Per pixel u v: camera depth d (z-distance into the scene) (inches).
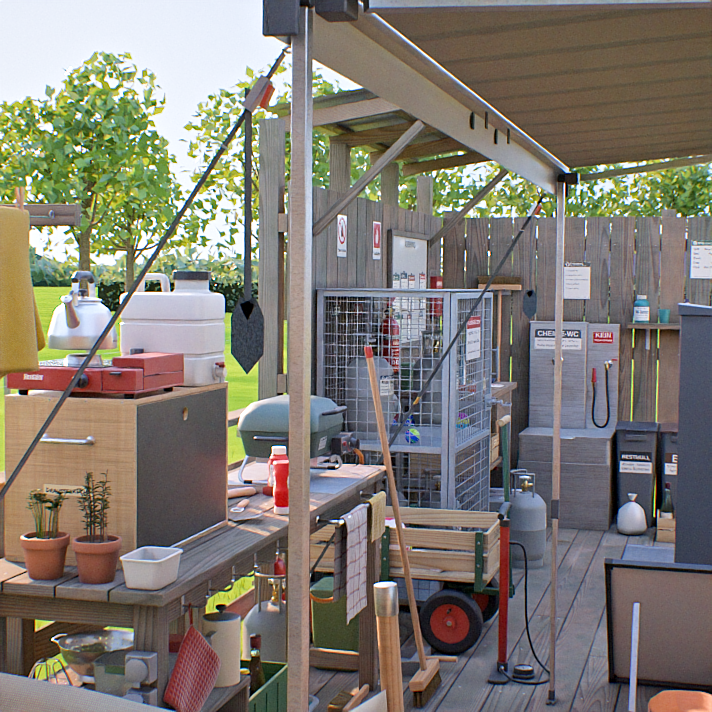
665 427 302.19
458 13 76.12
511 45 86.61
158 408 119.73
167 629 110.63
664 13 79.59
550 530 300.07
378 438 231.08
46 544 110.64
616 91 109.73
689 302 314.40
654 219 315.61
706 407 226.21
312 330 225.78
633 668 172.70
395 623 49.43
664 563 170.80
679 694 126.50
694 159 158.20
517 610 226.55
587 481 301.17
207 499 132.03
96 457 115.91
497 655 199.11
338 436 172.32
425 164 312.07
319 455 173.42
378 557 181.18
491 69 95.27
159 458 120.24
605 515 300.51
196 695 114.55
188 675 113.14
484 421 248.07
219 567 118.91
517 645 204.72
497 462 301.64
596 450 300.24
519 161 140.60
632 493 303.70
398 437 235.50
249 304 68.20
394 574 201.21
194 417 128.14
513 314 326.56
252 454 165.78
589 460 300.82
